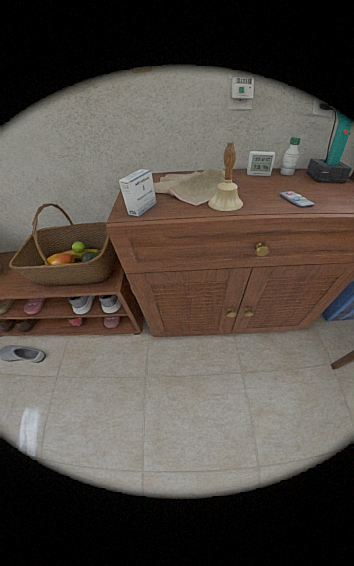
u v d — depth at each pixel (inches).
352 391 33.17
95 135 24.01
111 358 40.70
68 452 29.12
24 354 41.25
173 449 29.56
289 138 24.63
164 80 19.20
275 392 34.62
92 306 37.96
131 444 30.23
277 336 41.97
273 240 20.98
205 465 27.68
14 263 27.94
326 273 25.49
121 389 36.50
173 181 23.32
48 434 31.06
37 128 22.41
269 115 22.41
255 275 25.47
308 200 20.10
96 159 26.56
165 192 22.82
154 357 40.46
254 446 29.08
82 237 34.56
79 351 41.97
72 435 31.13
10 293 30.99
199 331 38.68
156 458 28.70
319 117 21.97
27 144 23.93
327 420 30.46
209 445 29.71
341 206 19.79
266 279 26.18
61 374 38.68
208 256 22.99
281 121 22.92
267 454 28.03
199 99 21.11
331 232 20.39
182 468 27.53
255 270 24.69
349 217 18.52
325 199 20.86
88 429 31.87
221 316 34.01
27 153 24.93
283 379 36.05
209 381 36.79
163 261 23.17
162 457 28.78
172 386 36.53
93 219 34.53
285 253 22.82
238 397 34.56
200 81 19.36
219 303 31.11
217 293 28.80
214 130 24.09
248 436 30.20
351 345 39.20
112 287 30.69
